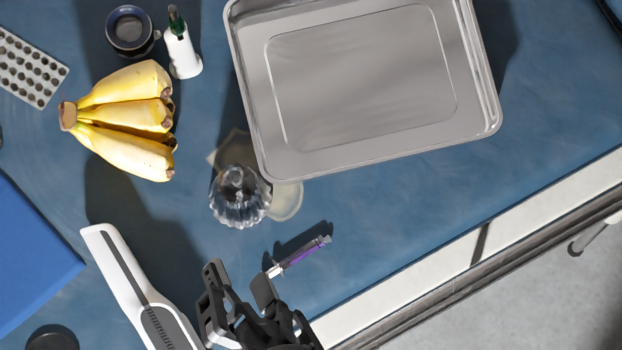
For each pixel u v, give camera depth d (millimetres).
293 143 1803
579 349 2532
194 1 1844
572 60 1829
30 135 1806
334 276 1770
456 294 1777
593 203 1794
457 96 1817
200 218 1784
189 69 1802
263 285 1399
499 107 1762
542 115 1814
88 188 1792
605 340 2535
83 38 1833
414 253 1783
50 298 1762
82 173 1796
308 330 1378
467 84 1821
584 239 2201
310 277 1769
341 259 1774
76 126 1706
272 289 1392
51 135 1806
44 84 1819
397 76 1822
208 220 1784
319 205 1788
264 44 1831
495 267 1778
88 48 1830
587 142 1808
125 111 1720
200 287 1766
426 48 1830
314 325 1836
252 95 1817
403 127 1808
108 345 1751
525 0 1847
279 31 1835
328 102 1815
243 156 1801
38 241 1774
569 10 1846
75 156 1800
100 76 1823
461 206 1789
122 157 1705
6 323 1752
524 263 1914
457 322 2541
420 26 1836
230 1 1789
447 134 1807
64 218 1784
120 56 1828
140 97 1733
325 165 1798
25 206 1783
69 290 1765
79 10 1841
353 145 1803
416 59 1827
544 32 1837
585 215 1792
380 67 1825
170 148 1756
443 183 1795
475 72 1821
